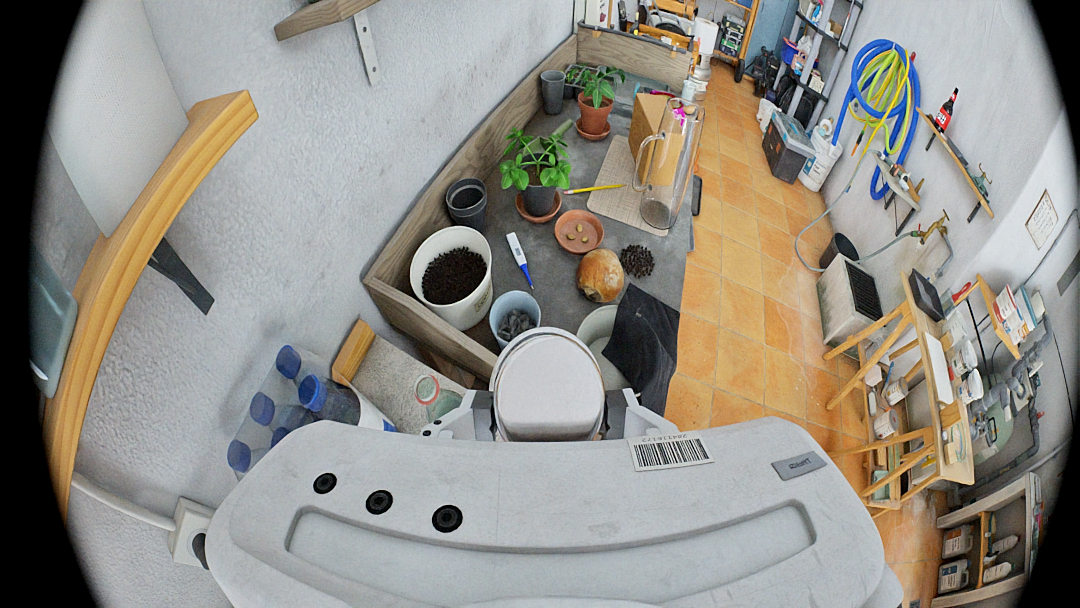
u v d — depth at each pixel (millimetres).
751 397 1395
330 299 455
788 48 2480
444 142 657
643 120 766
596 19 1195
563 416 124
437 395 317
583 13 1189
